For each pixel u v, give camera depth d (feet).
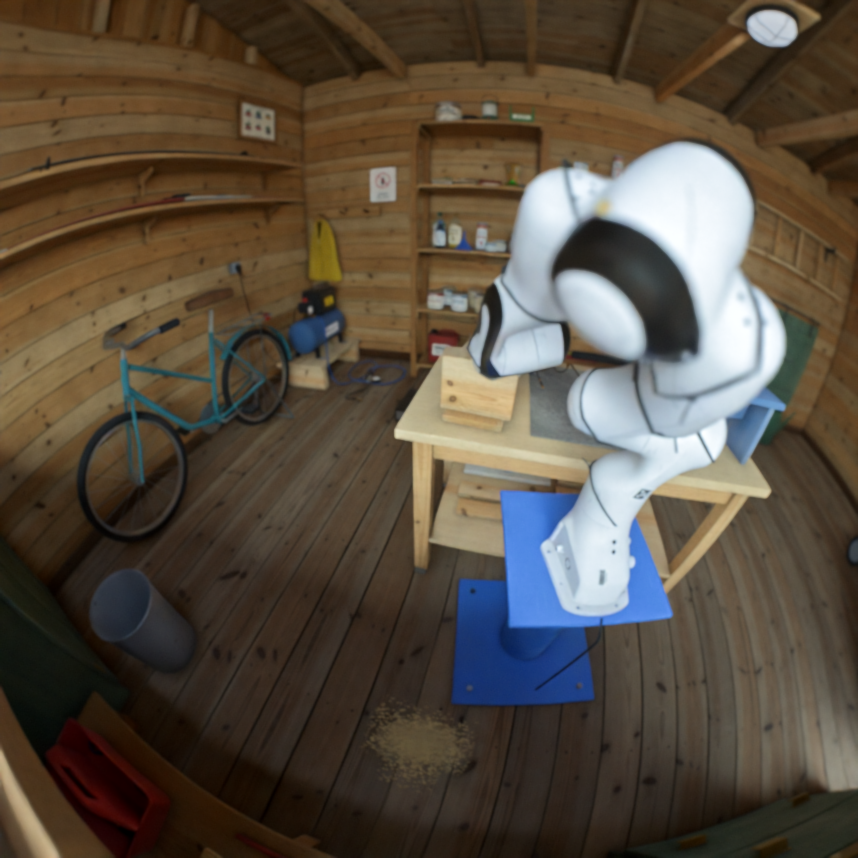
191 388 5.402
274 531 4.220
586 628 3.077
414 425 2.610
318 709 2.385
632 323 0.506
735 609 2.825
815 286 4.172
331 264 7.861
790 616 2.365
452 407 2.693
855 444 3.745
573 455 2.304
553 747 2.034
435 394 3.041
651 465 1.353
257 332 5.572
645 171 0.456
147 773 1.034
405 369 8.676
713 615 2.859
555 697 2.442
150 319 4.198
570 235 0.540
